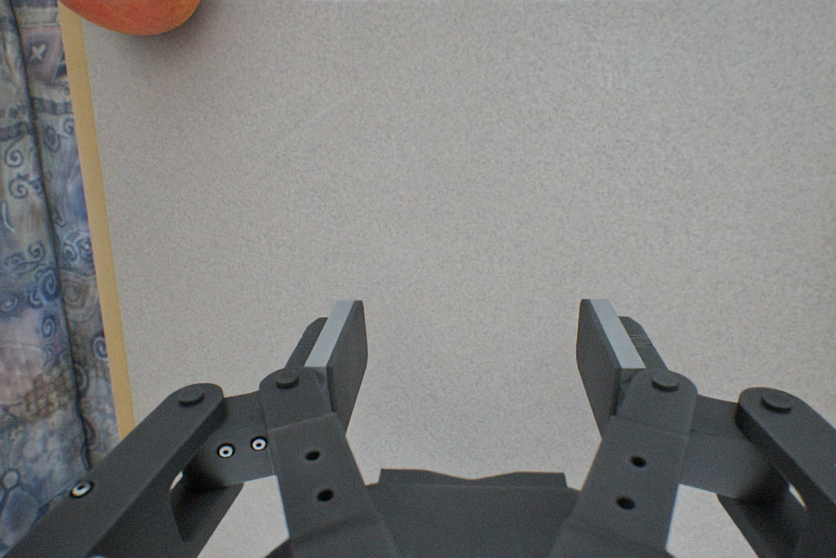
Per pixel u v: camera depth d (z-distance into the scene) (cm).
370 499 7.6
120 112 27.0
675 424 9.5
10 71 59.2
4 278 59.6
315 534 7.1
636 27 19.4
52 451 66.8
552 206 21.8
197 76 25.2
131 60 26.1
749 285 20.3
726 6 18.5
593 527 7.0
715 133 19.5
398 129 22.9
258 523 30.8
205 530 10.4
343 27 22.6
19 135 60.2
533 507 8.1
